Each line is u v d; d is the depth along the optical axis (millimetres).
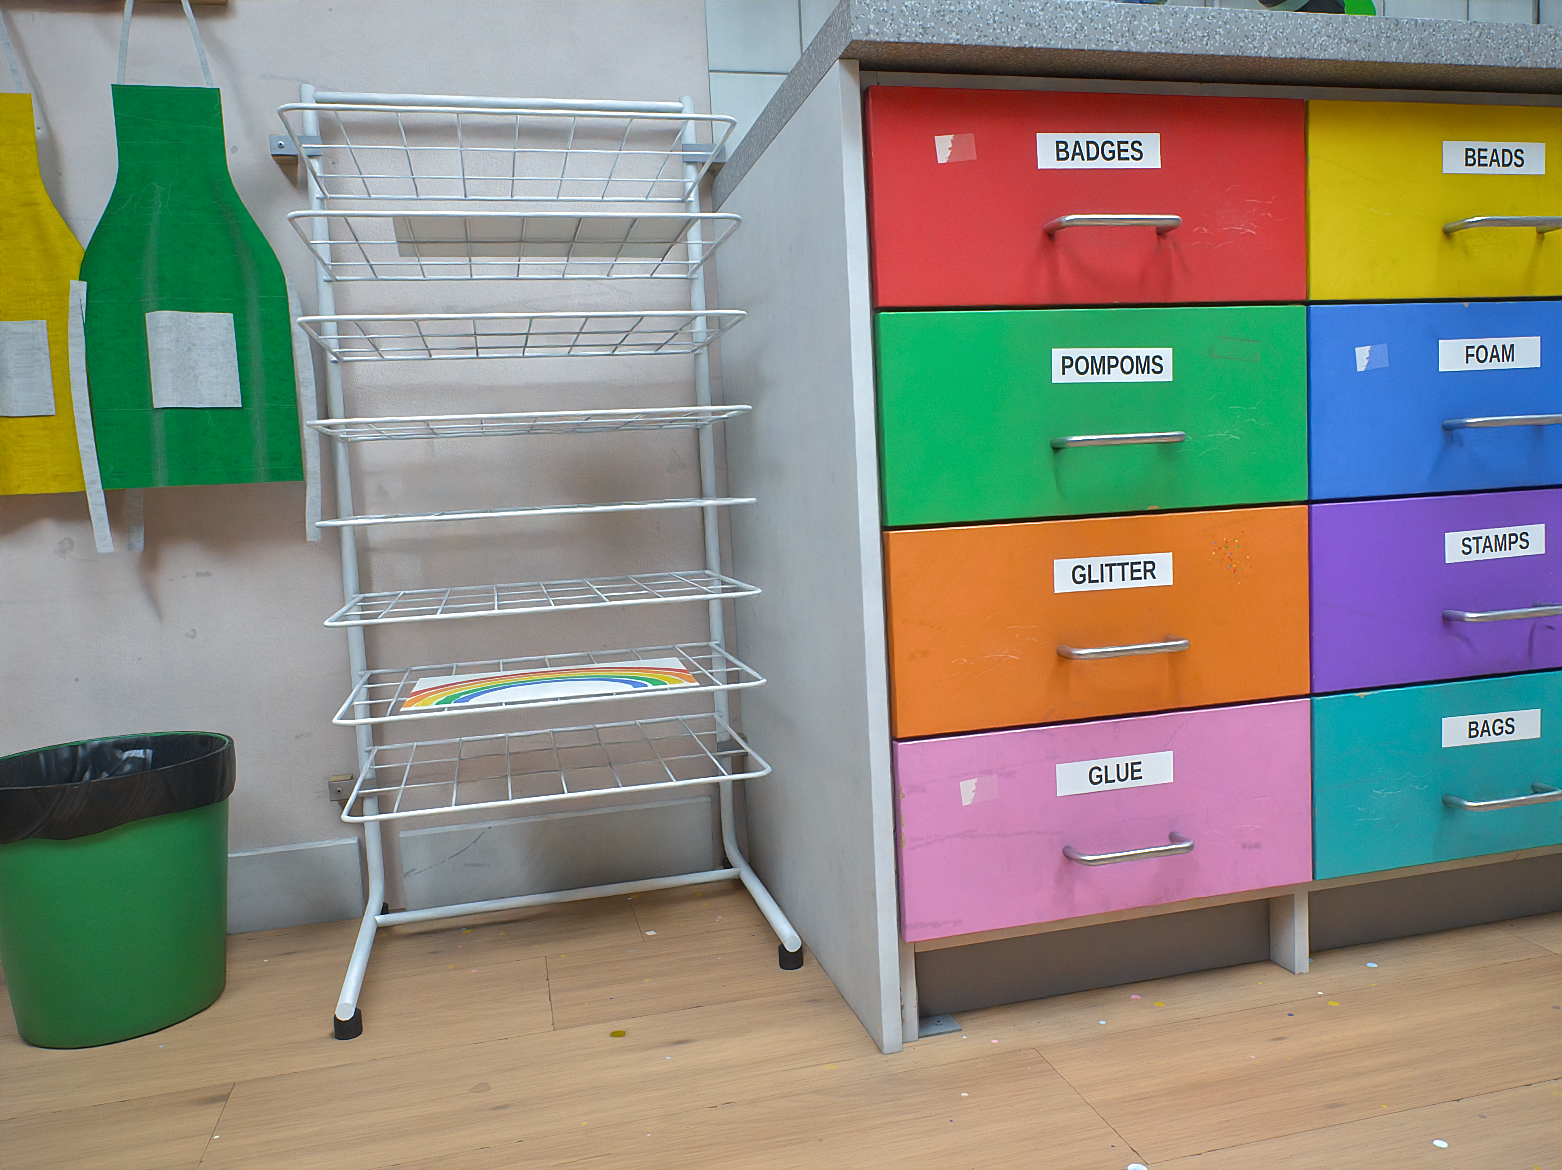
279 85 1411
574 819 1553
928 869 1063
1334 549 1142
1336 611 1149
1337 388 1129
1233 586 1118
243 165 1408
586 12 1492
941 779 1059
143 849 1164
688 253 1521
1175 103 1064
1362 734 1167
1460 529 1177
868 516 1028
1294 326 1112
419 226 1175
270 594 1453
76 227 1370
